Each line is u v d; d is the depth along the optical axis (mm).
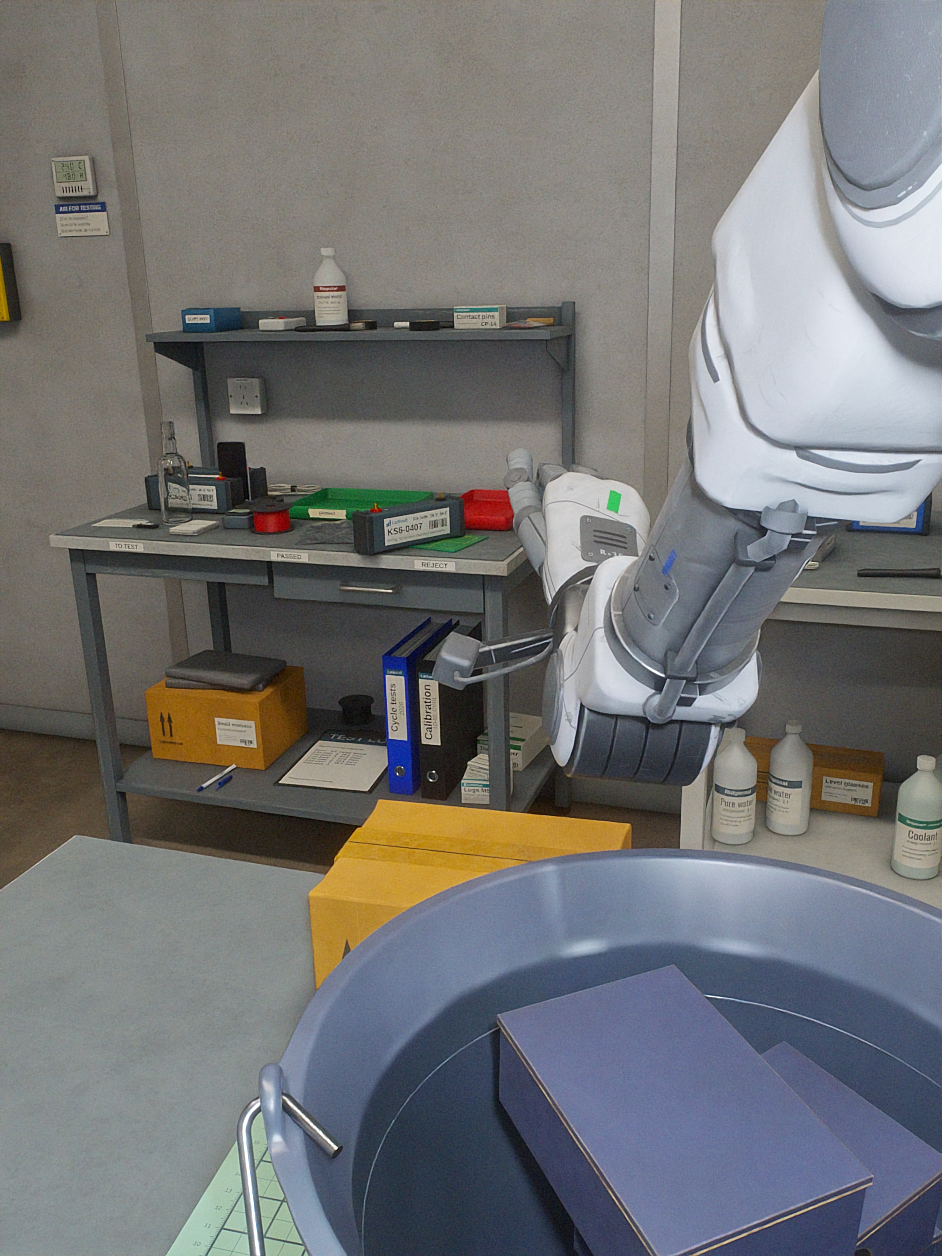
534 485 696
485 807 2359
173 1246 608
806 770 2245
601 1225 376
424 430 2645
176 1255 602
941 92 155
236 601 2964
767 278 261
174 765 2602
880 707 2499
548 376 2510
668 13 2208
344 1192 388
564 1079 407
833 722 2544
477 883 521
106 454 2953
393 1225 466
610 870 541
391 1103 464
